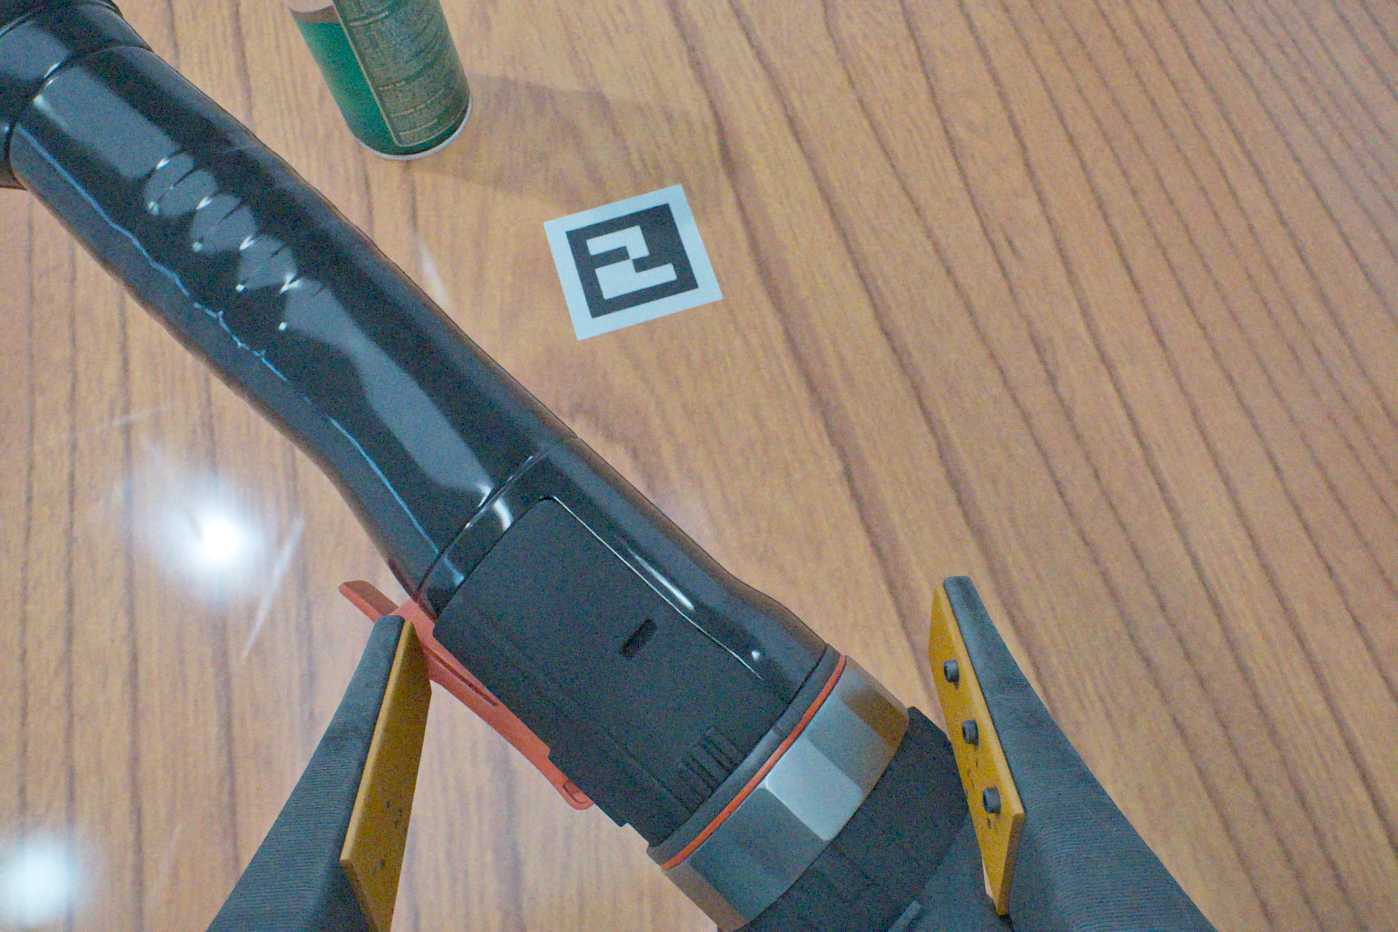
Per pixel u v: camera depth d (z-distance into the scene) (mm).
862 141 528
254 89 569
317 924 105
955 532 441
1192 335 471
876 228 506
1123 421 457
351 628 441
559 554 136
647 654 133
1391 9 540
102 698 435
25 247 535
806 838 128
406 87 500
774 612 143
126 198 149
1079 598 426
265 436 481
